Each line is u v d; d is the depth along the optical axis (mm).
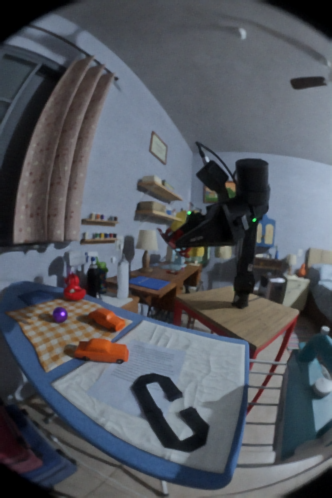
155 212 1453
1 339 450
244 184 249
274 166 2338
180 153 2347
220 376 235
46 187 555
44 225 582
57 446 274
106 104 871
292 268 2385
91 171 951
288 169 2231
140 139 1369
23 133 504
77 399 153
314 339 178
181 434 122
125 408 159
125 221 1384
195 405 174
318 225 2107
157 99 1441
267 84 855
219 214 217
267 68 635
